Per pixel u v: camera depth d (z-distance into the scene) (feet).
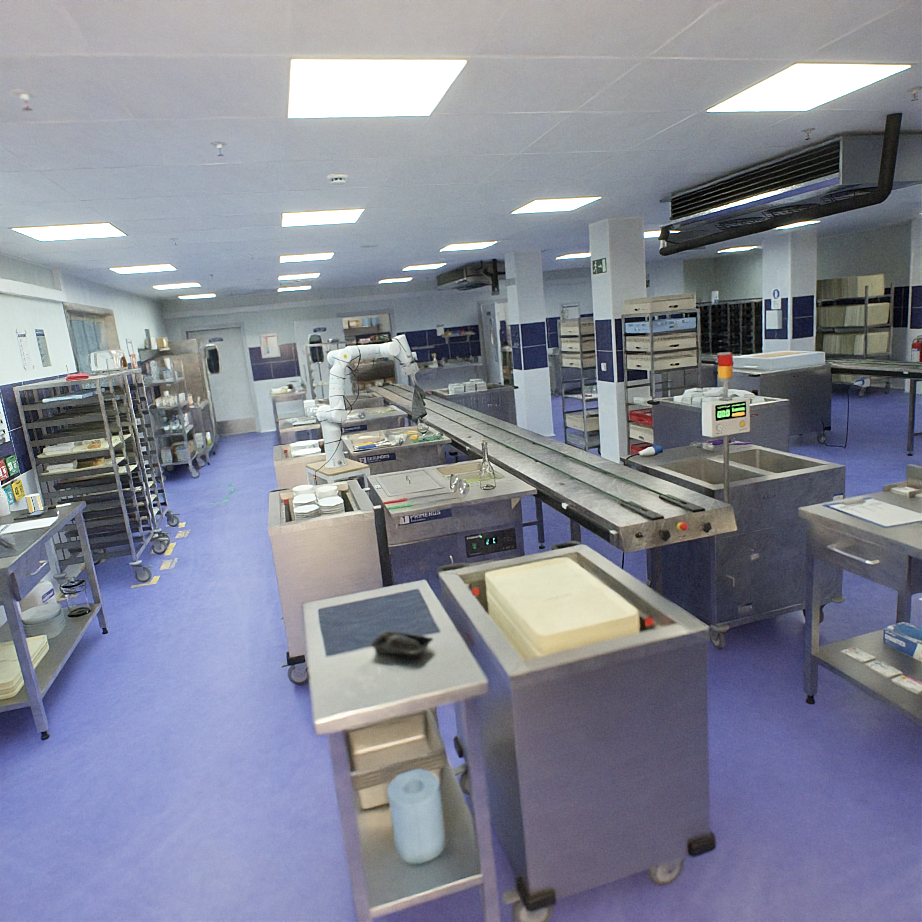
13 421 15.748
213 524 22.010
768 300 35.301
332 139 9.698
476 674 5.614
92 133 8.368
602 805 6.080
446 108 8.783
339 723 5.215
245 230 17.023
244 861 7.633
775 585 10.947
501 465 13.731
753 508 10.543
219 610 14.896
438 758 6.966
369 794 6.846
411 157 11.179
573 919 6.509
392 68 7.182
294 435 34.381
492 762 6.711
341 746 5.344
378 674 5.766
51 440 16.038
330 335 42.212
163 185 11.438
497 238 24.243
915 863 6.741
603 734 5.939
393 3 5.761
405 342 15.531
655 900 6.628
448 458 28.914
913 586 7.618
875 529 7.988
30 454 15.899
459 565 8.207
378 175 12.304
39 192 11.045
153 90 7.174
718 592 10.650
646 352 22.304
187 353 34.733
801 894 6.529
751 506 10.525
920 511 8.446
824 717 9.189
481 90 8.212
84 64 6.351
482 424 18.636
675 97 9.242
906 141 12.625
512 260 30.165
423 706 5.390
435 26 6.295
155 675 12.201
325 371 42.360
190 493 26.943
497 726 6.277
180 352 34.628
